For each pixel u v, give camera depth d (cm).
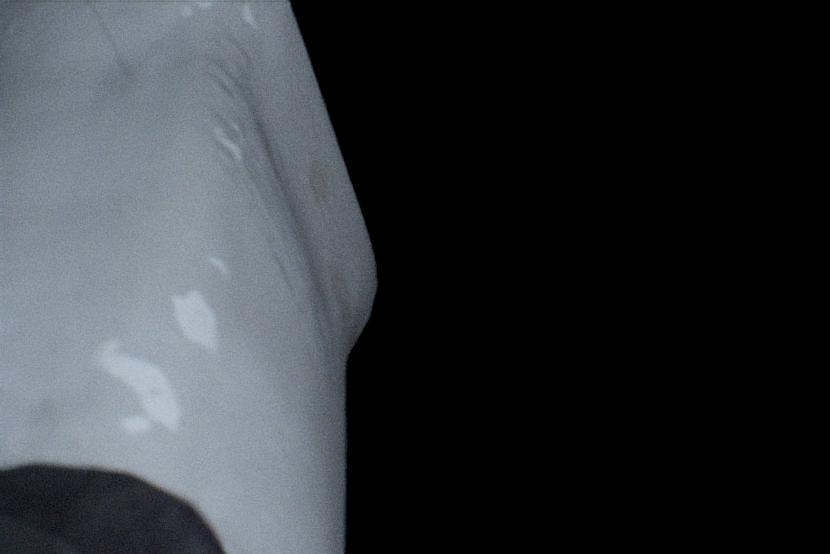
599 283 157.3
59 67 5.2
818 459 172.6
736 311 156.8
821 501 179.4
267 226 5.0
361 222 6.4
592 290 158.2
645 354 164.3
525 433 179.2
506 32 135.2
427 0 134.0
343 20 137.4
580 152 144.2
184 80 5.2
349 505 186.6
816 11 127.9
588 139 142.9
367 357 174.0
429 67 139.7
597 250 153.7
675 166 143.5
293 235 5.3
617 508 187.7
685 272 153.9
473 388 174.6
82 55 5.3
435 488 190.5
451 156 147.5
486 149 146.0
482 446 182.9
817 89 133.9
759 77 134.0
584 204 149.2
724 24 130.5
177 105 5.0
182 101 5.1
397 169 150.1
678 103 137.8
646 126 140.4
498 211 152.0
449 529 195.0
